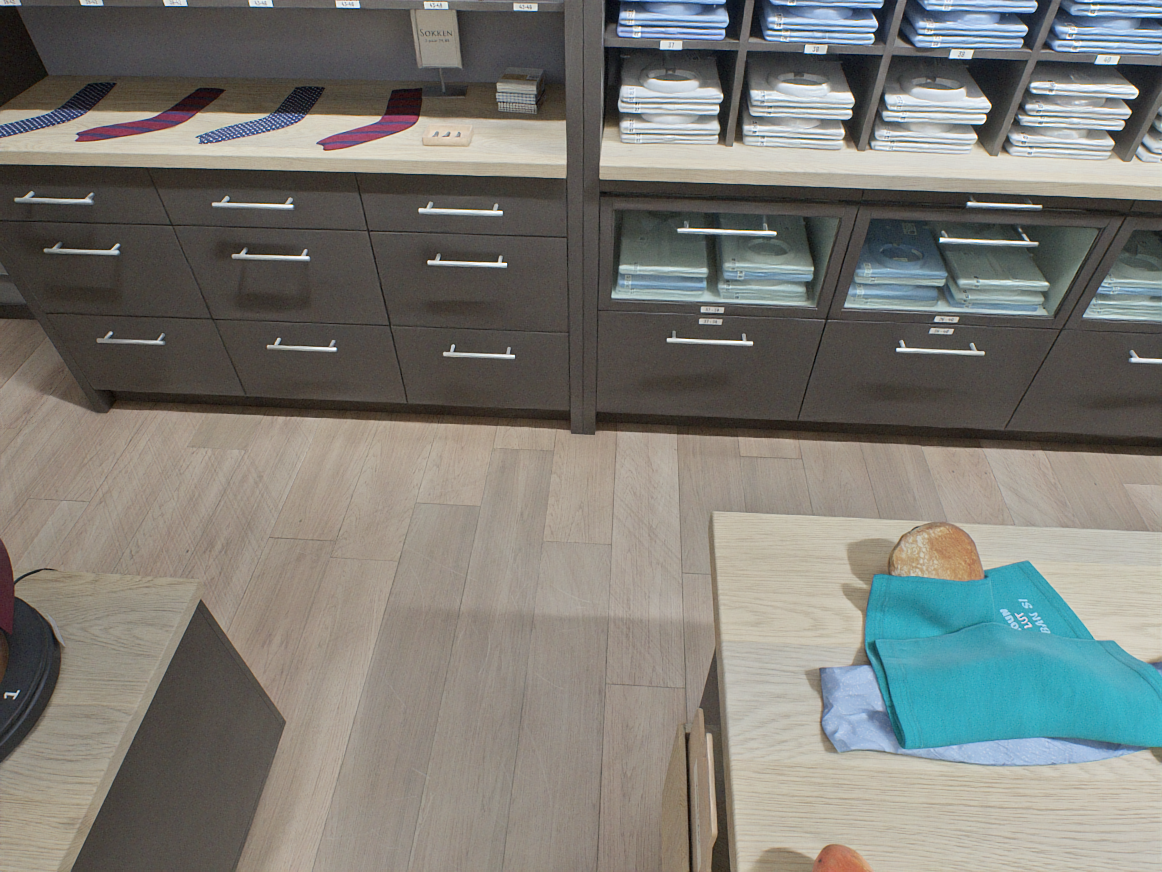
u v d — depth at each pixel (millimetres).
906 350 1959
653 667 1778
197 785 1258
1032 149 1695
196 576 1953
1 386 2479
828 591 863
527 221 1802
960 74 1735
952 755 725
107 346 2179
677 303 1949
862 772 719
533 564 1985
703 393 2170
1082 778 714
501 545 2028
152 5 1585
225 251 1916
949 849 670
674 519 2092
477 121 1833
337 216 1823
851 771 720
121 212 1850
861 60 1718
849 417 2203
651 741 1653
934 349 1958
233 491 2159
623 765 1616
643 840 1510
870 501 2140
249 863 1475
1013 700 724
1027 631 800
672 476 2205
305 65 2011
